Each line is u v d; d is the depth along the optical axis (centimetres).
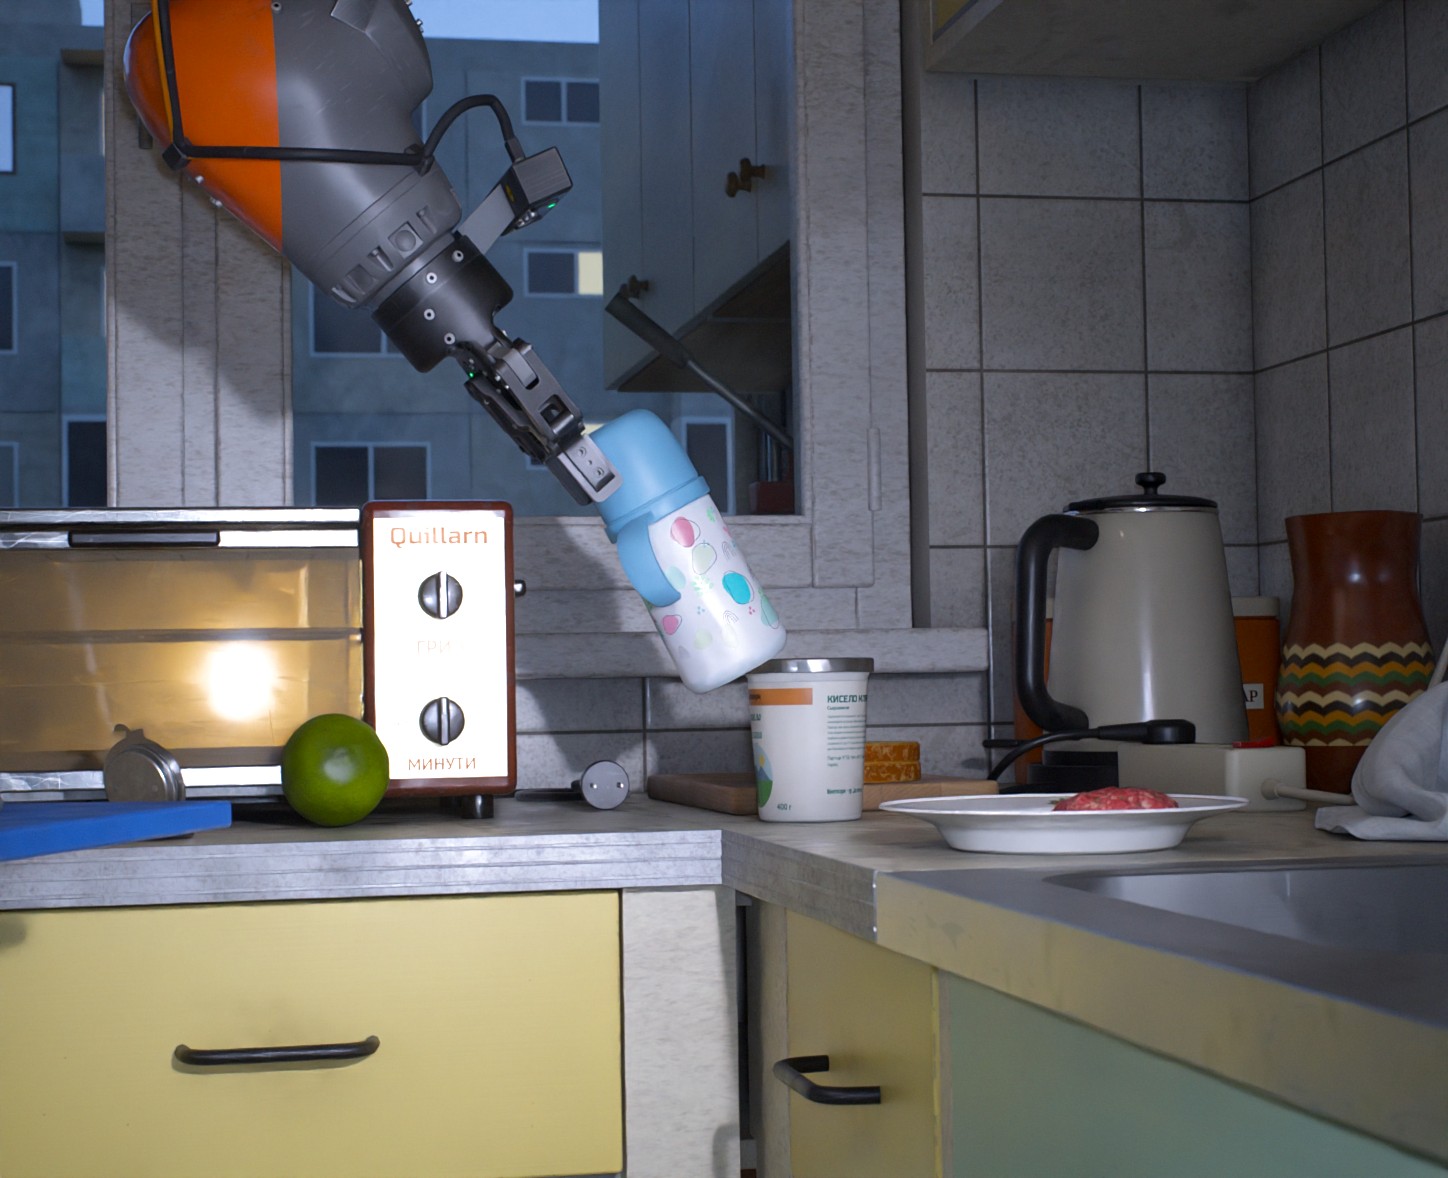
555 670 197.6
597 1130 149.1
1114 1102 91.5
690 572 147.9
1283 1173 76.9
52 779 160.1
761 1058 151.2
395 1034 146.9
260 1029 145.4
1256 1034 71.6
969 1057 109.4
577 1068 149.0
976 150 214.6
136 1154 143.7
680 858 148.2
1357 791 137.7
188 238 205.8
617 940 149.8
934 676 212.1
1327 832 136.8
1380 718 176.2
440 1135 147.2
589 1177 151.0
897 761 171.6
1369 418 196.9
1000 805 134.7
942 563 212.6
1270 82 214.7
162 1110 144.1
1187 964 76.7
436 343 145.2
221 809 112.5
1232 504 218.1
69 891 141.2
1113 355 216.4
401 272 144.8
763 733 156.3
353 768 156.6
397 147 143.4
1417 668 177.5
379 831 154.4
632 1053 149.7
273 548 163.6
